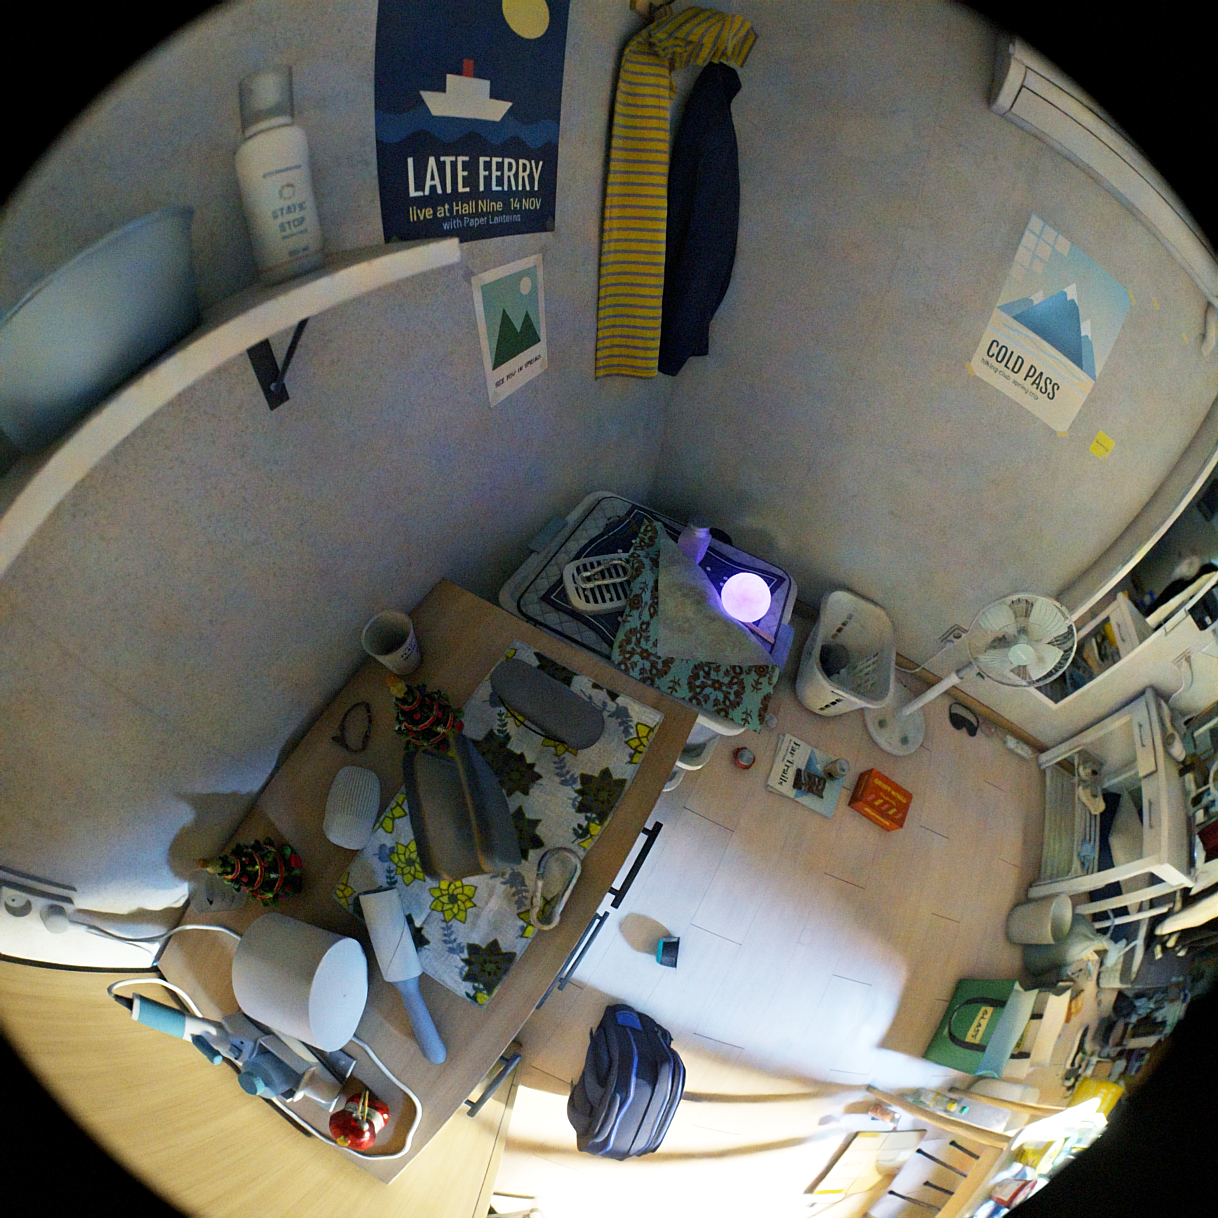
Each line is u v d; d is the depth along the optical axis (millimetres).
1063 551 781
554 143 318
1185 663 483
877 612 1370
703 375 1153
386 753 478
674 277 693
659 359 846
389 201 237
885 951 909
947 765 1282
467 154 254
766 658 630
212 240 136
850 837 1150
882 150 392
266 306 123
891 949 910
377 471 433
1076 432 557
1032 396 600
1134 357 285
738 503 1454
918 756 1309
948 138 261
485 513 684
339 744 472
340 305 275
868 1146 415
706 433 1309
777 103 412
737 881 1086
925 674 1476
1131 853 612
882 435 977
